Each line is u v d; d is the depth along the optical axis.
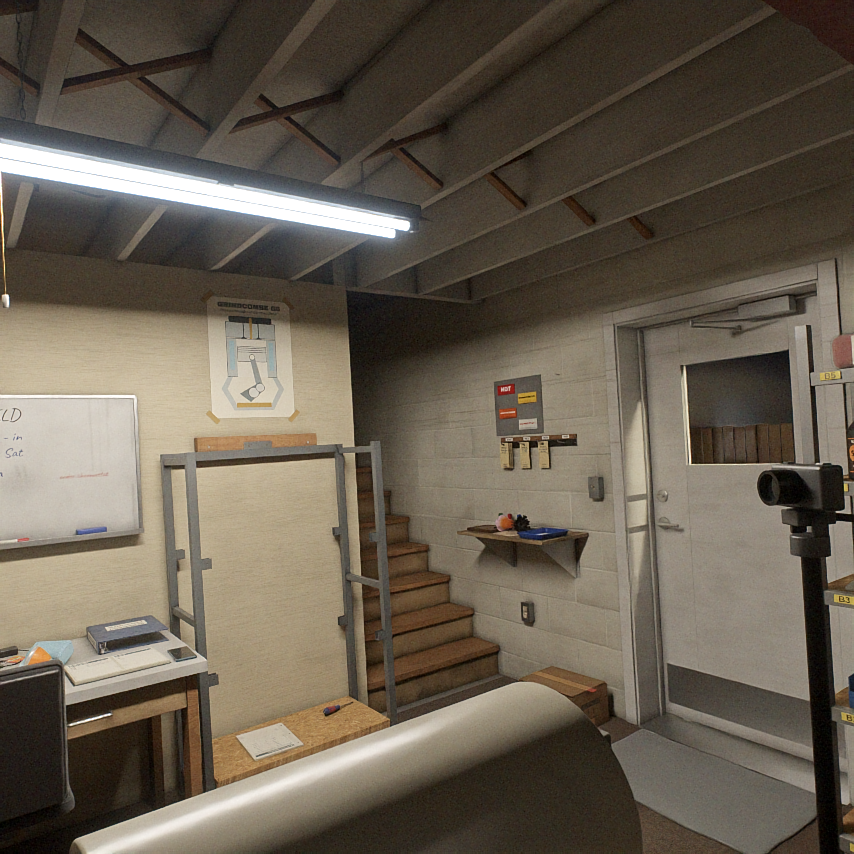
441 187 2.262
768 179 2.554
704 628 3.189
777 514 2.887
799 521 0.925
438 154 2.279
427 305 4.589
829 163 2.376
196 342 3.030
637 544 3.318
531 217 3.035
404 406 4.867
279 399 3.258
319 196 1.844
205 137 1.822
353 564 3.464
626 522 3.292
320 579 3.347
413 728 0.369
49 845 2.512
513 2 1.398
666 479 3.330
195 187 1.652
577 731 0.381
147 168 1.594
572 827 0.339
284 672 3.210
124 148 1.553
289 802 0.301
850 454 2.147
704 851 2.264
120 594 2.792
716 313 3.042
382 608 3.057
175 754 2.894
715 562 3.131
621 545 3.307
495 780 0.337
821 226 2.514
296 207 1.818
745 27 1.430
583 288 3.463
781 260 2.639
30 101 1.719
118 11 1.610
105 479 2.766
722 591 3.107
